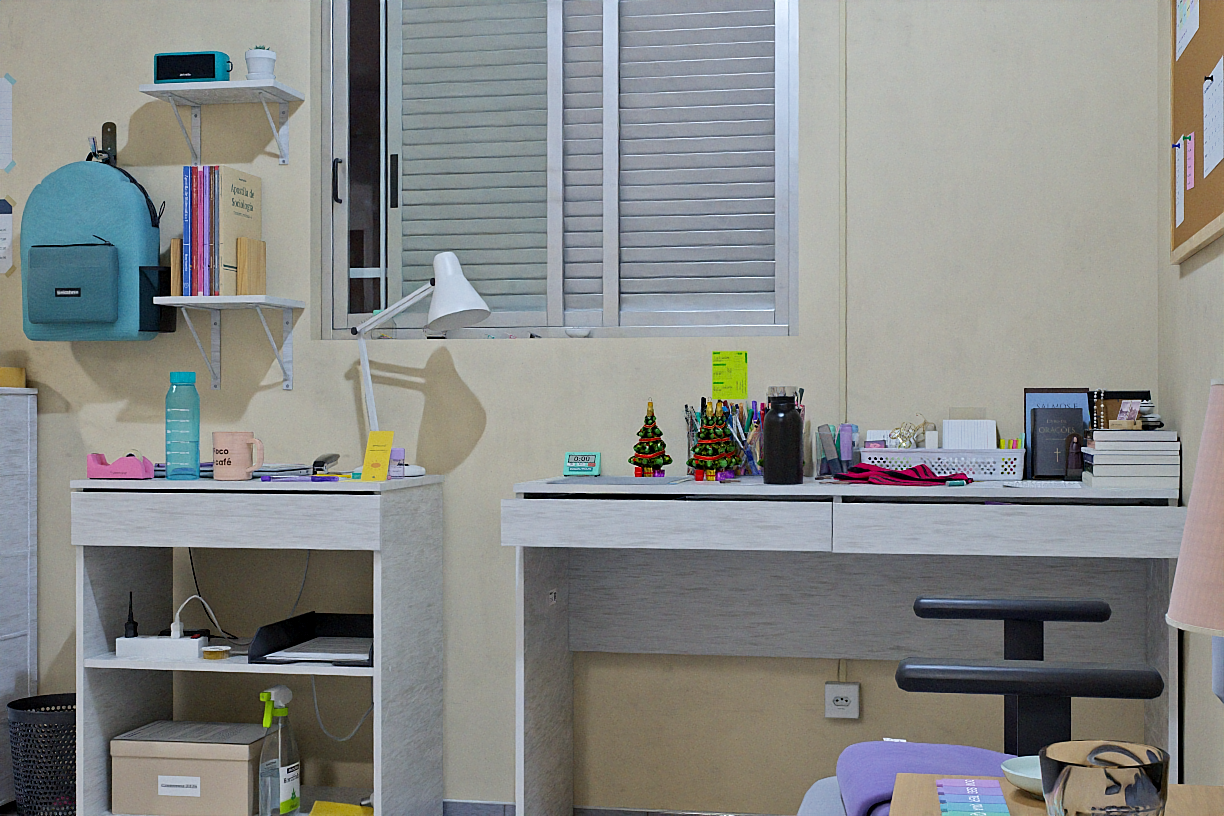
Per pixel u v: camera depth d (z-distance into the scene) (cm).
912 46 356.4
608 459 369.2
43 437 395.6
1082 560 344.2
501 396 373.9
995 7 353.1
